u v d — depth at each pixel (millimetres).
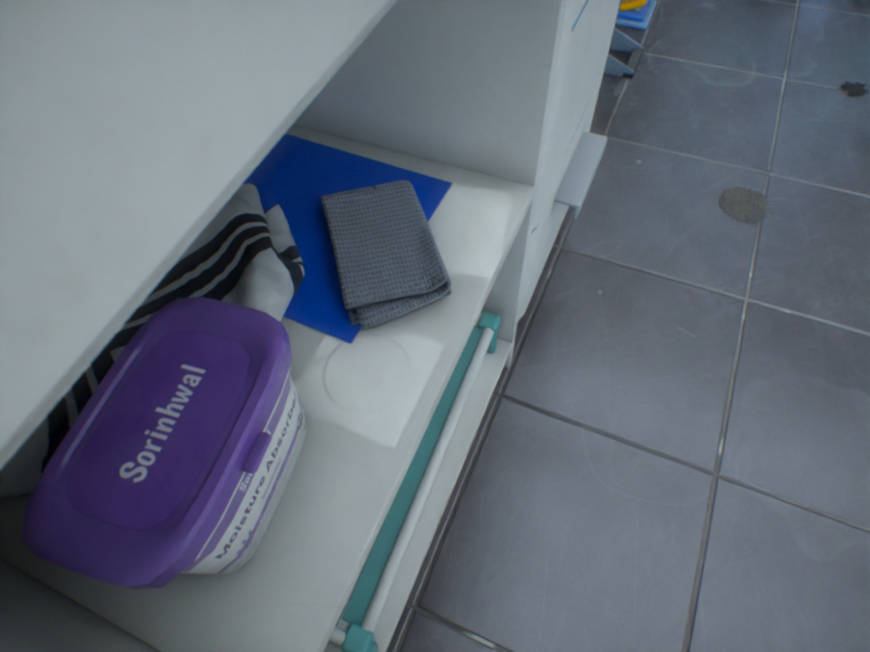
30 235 62
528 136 448
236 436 266
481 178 499
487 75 418
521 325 835
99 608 325
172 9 69
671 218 932
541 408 762
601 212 948
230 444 264
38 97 58
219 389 281
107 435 271
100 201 68
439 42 411
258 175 514
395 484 355
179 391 282
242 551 313
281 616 318
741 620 615
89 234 69
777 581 634
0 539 350
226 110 84
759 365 779
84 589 331
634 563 652
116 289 75
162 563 237
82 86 62
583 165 710
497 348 729
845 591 624
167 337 300
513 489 705
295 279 421
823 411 738
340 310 428
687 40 1199
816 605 619
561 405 763
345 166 514
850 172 966
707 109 1075
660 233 916
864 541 651
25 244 61
